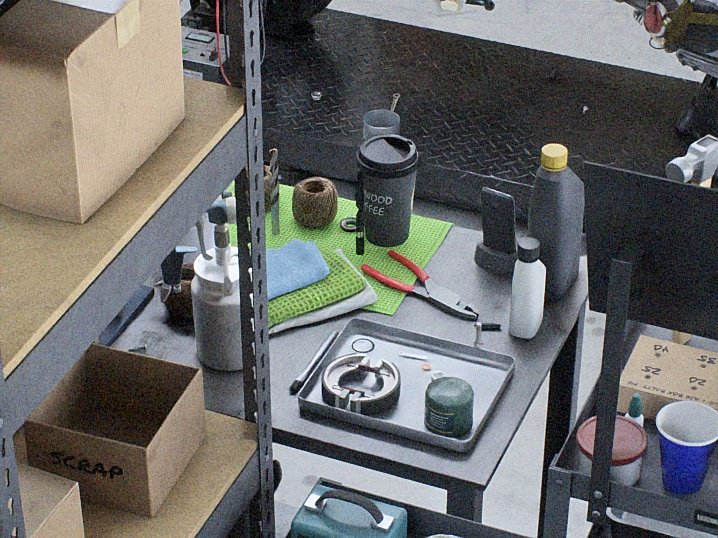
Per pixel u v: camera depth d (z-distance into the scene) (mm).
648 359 2639
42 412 2386
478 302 2810
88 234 1976
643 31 5288
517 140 4449
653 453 2546
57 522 2167
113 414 2514
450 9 4438
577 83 4671
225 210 2562
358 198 2846
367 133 4423
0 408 1793
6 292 1892
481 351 2685
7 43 1897
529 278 2676
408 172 2840
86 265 1930
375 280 2852
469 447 2528
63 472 2366
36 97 1914
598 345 4120
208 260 2609
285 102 4592
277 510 3397
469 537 2454
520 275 2678
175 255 2595
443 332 2750
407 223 2913
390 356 2701
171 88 2111
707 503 2464
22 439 2477
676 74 5090
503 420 2588
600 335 4150
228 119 2165
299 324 2755
